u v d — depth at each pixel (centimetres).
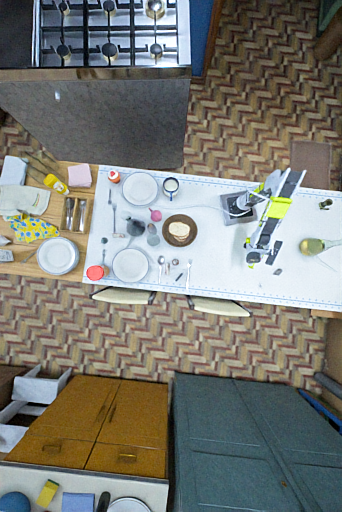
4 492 86.7
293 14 187.8
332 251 102.0
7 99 99.1
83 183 100.4
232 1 188.1
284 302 100.7
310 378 172.6
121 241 101.8
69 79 89.4
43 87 93.0
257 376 172.5
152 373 172.2
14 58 89.4
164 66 84.8
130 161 158.6
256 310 175.1
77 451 98.9
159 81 91.2
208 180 103.4
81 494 86.3
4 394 143.1
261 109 183.4
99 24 93.3
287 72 185.1
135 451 102.4
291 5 188.2
